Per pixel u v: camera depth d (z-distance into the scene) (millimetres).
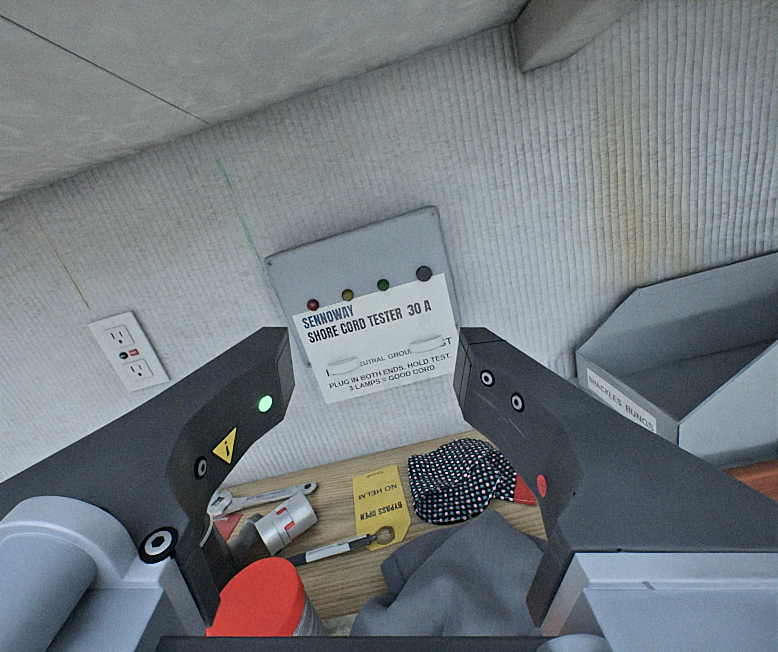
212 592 65
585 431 75
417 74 386
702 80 386
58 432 556
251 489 568
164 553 52
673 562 52
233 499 541
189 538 57
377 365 446
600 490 62
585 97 392
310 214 438
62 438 560
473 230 444
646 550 53
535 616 64
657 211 435
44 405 538
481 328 120
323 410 540
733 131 404
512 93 392
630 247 451
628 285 468
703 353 470
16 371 518
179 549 54
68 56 217
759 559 52
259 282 469
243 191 429
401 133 406
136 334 489
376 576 373
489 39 374
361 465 545
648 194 428
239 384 95
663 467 66
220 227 444
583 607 50
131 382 516
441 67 383
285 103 396
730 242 448
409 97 393
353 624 314
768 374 292
